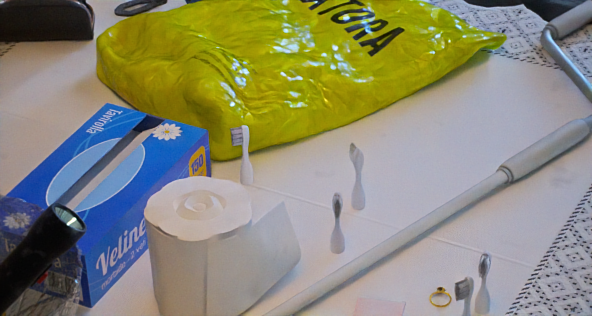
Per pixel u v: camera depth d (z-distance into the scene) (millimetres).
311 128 1794
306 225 1683
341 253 1646
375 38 1898
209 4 1913
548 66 1918
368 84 1830
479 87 1883
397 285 1605
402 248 1650
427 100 1864
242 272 1541
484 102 1858
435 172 1753
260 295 1579
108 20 2017
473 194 1693
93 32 1991
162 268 1535
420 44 1882
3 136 1820
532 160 1734
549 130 1812
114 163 1681
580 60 1925
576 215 1690
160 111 1792
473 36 1894
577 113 1838
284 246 1576
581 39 1962
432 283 1606
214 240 1506
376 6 1954
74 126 1834
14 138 1817
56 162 1663
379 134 1811
